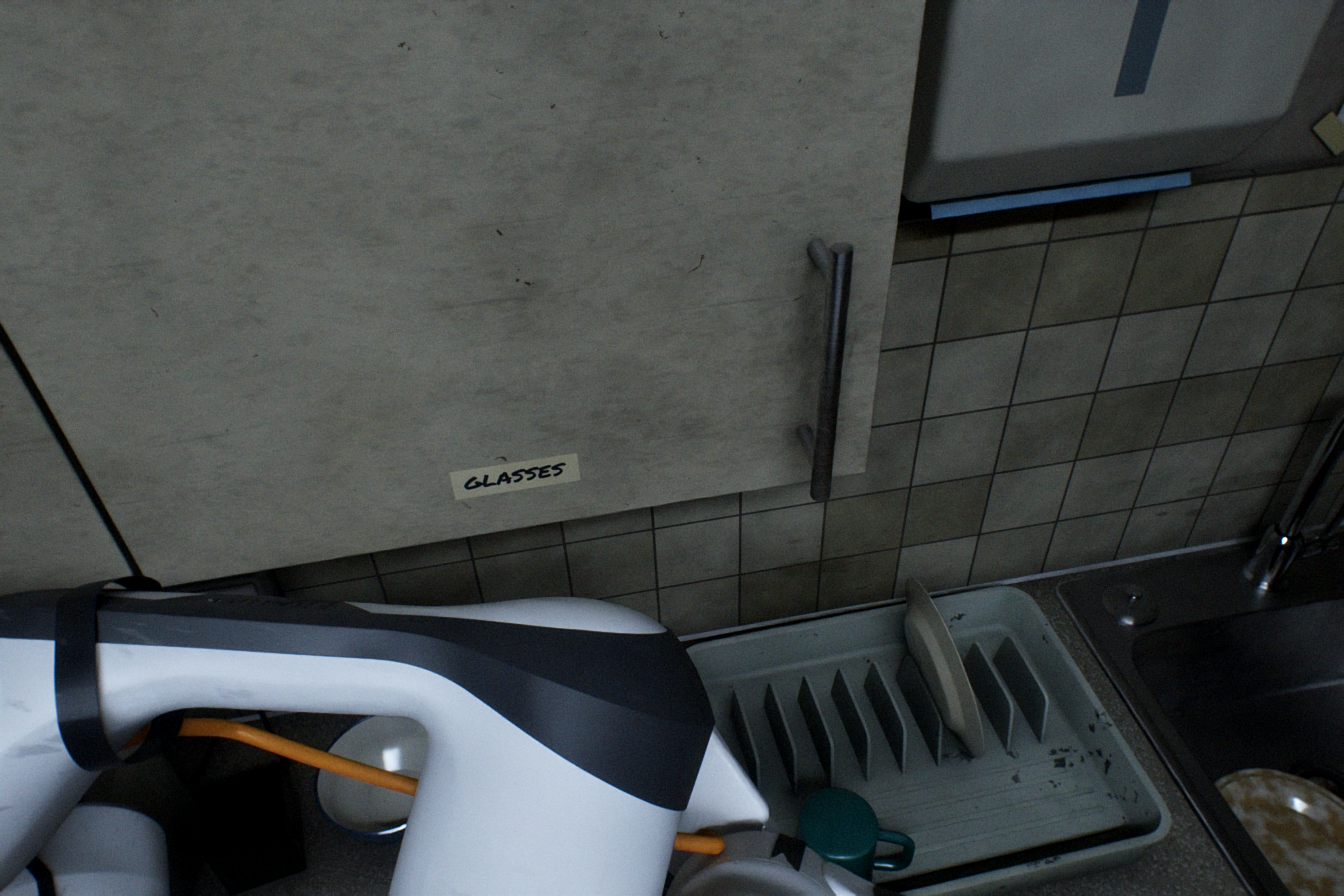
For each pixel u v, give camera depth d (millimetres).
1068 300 1014
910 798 1063
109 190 443
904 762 1076
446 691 335
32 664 319
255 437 542
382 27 422
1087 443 1157
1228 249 1012
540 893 320
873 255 544
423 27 426
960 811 1050
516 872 320
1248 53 728
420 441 565
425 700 335
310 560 607
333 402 537
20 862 345
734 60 461
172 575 593
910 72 481
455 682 333
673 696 341
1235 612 1246
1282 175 966
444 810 333
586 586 1149
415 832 343
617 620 353
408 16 422
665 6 439
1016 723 1127
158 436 530
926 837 1030
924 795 1065
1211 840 1030
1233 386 1143
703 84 465
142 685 325
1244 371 1130
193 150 440
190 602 342
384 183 466
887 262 549
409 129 452
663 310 540
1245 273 1037
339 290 496
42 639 323
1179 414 1155
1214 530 1312
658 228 508
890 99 488
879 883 995
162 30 407
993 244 952
